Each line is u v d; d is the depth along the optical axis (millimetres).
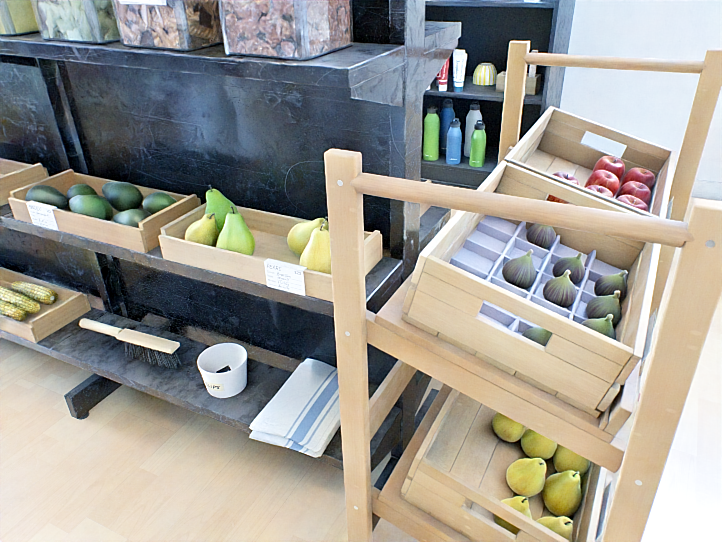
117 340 1526
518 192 1028
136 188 1291
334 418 1214
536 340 752
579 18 2717
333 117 1064
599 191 1126
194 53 886
